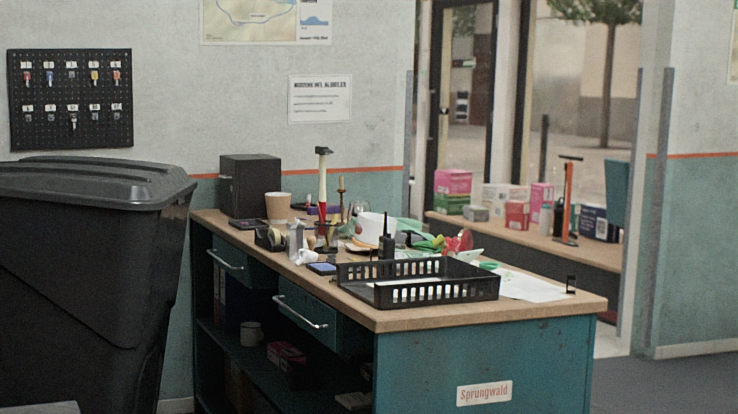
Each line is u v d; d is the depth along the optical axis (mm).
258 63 3599
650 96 4251
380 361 2021
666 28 4132
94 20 3396
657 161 4227
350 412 2631
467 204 6718
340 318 2214
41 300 2648
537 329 2120
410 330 2028
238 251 2982
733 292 4463
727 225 4379
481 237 6215
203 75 3547
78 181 2549
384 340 2014
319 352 3196
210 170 3624
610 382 4088
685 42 4126
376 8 3692
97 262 2557
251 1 3543
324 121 3715
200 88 3553
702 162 4272
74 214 2540
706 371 4222
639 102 4319
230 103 3597
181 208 2885
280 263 2590
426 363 2055
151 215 2532
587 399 2196
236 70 3579
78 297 2600
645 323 4359
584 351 2168
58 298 2617
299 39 3624
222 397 3688
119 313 2581
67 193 2533
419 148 8354
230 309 3421
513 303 2113
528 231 6017
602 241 5627
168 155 3566
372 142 3794
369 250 2661
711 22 4145
